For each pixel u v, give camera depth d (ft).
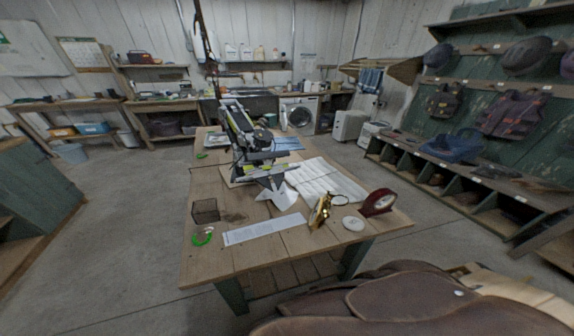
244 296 3.009
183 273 1.709
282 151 1.852
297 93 9.285
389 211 2.363
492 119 4.921
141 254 4.345
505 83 4.804
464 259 4.185
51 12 6.844
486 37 4.975
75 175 7.411
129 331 3.102
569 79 3.857
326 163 3.383
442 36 5.814
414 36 6.686
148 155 8.960
